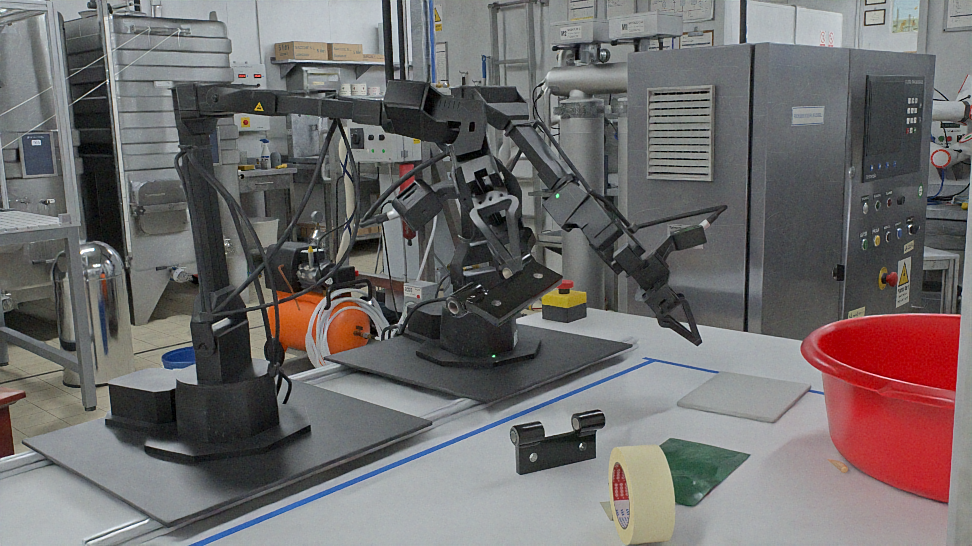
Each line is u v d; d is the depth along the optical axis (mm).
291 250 3918
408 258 4057
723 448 1119
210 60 6005
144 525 915
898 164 2313
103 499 1026
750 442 1143
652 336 1686
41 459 1129
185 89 1041
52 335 5628
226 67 6082
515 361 1441
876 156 2196
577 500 987
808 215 1959
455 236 4000
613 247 5571
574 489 1016
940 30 4291
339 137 4211
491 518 949
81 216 5495
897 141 2285
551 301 1827
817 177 1973
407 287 3119
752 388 1334
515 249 920
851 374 969
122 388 1193
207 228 1101
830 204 2039
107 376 4515
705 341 1639
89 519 975
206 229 1099
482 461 1105
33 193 5274
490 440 1174
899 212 2372
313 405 1256
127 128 5631
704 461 1070
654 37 2847
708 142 1859
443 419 1238
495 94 1400
